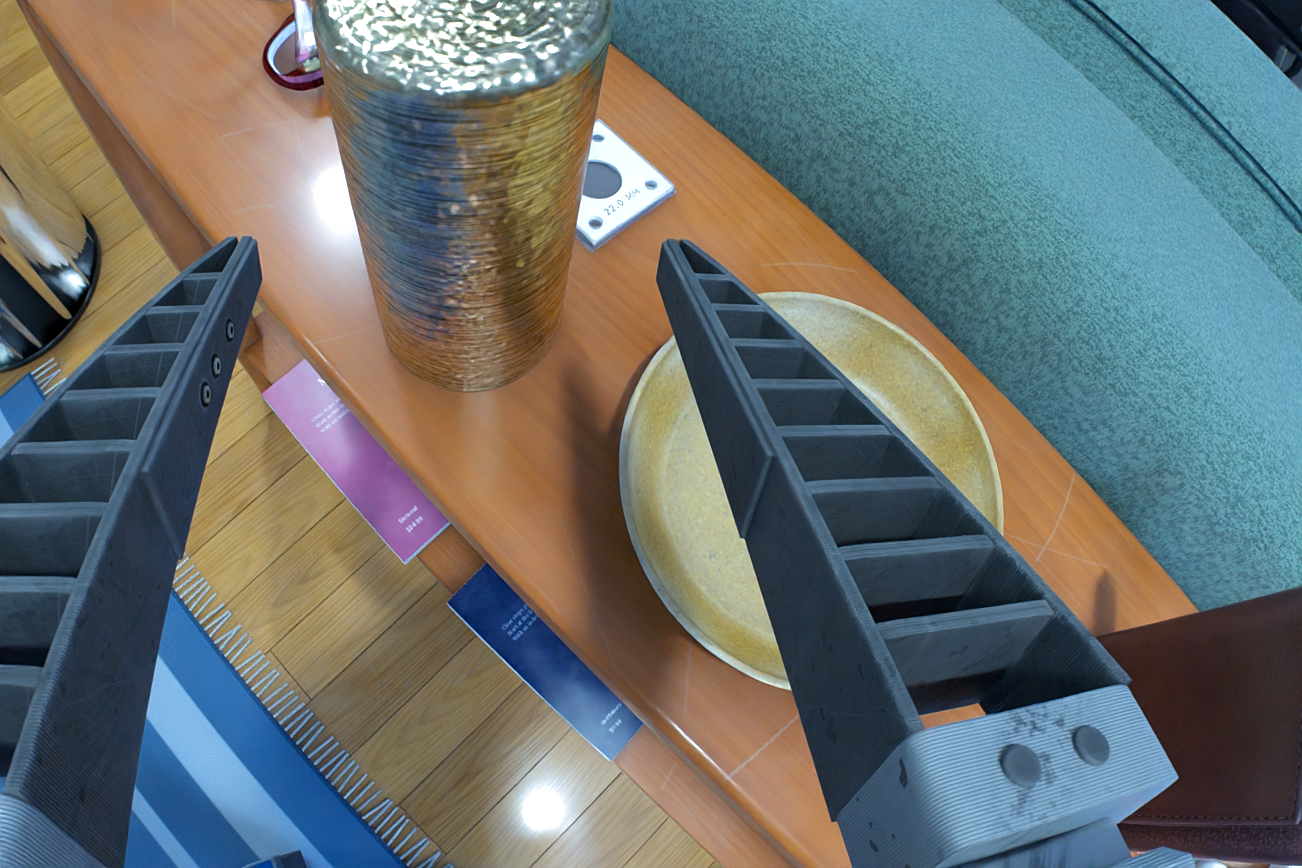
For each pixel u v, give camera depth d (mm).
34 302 863
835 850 243
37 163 807
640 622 258
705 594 260
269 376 810
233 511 924
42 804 52
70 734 59
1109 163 305
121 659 72
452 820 854
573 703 744
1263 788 176
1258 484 275
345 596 919
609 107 333
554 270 228
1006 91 305
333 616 908
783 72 316
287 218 284
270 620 890
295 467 960
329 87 154
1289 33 1762
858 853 76
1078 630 80
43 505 73
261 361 814
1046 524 302
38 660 71
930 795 64
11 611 65
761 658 247
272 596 900
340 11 143
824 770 85
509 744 898
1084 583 297
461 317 224
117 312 978
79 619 63
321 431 790
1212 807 192
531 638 758
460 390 272
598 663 253
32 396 906
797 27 305
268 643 880
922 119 296
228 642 870
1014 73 312
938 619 80
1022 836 63
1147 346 283
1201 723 211
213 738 823
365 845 819
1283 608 196
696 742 248
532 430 274
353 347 271
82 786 59
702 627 242
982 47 314
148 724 810
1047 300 297
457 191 170
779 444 100
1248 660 202
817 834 244
